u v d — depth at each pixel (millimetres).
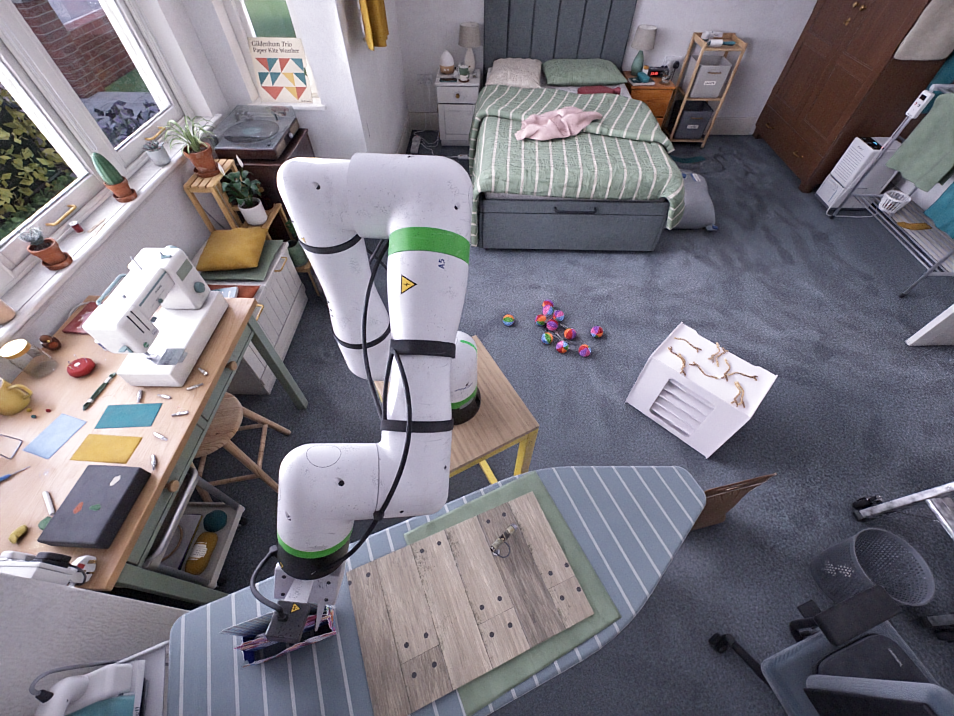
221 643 771
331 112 2492
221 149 2214
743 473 1923
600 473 984
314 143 2642
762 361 2339
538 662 756
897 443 2026
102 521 1010
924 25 2520
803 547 1723
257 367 2028
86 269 1611
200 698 721
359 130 2574
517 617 797
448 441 588
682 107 3682
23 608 704
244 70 2368
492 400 1101
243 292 1955
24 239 1400
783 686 1107
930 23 2512
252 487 1861
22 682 705
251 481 1878
